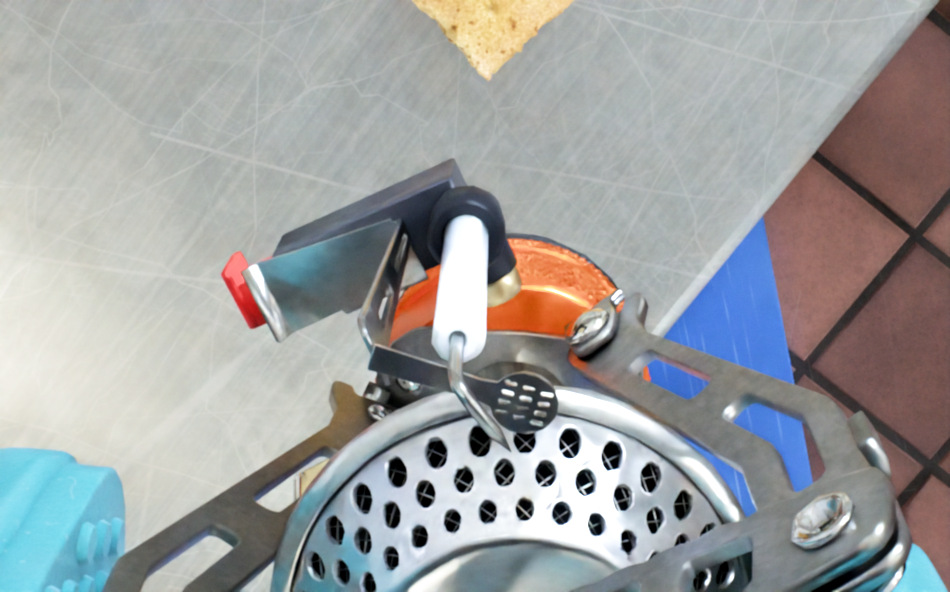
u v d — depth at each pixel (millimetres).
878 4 305
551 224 314
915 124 1220
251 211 313
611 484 100
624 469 101
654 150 311
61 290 316
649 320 319
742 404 106
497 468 106
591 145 311
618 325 136
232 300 317
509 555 97
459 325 99
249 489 115
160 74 306
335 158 311
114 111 308
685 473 104
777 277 1248
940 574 1309
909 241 1243
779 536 83
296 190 312
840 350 1263
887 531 77
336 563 103
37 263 315
